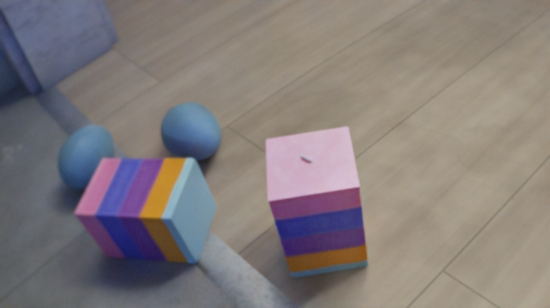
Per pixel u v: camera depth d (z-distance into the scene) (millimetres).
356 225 428
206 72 665
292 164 412
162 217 424
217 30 731
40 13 605
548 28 710
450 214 507
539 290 452
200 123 519
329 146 423
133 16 782
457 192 523
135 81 664
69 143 503
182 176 450
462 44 684
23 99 661
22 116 635
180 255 467
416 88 627
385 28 713
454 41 689
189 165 457
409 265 472
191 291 459
